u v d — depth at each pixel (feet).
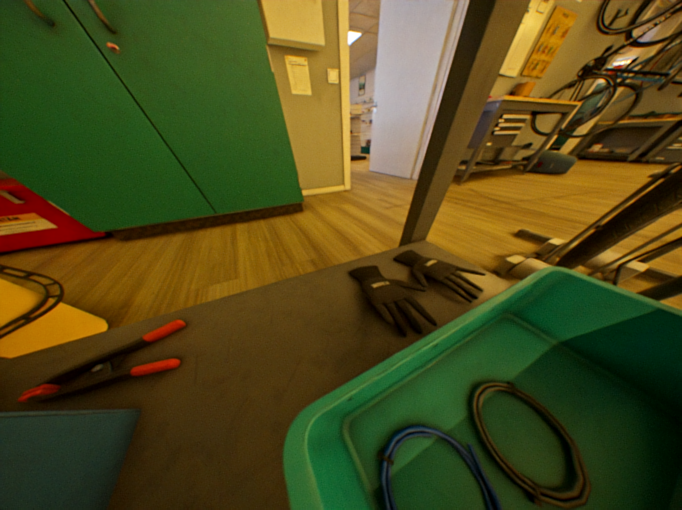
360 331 0.975
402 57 6.101
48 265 2.872
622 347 0.706
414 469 0.559
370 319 1.038
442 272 1.256
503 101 4.852
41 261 2.978
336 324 1.016
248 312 1.104
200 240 3.471
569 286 0.775
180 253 3.079
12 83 1.923
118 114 2.343
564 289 0.792
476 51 0.815
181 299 2.169
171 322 0.983
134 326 1.040
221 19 2.169
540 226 3.601
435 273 1.257
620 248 2.856
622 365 0.723
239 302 1.174
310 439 0.379
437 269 1.282
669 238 3.077
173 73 2.297
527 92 6.346
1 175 3.301
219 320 1.060
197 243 3.370
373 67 16.440
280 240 3.385
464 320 0.583
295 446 0.353
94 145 2.439
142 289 2.337
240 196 3.661
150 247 3.286
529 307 0.931
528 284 0.715
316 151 5.249
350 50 13.132
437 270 1.274
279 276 2.488
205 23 2.144
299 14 3.227
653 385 0.673
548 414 0.642
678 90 9.234
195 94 2.491
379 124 8.211
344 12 3.603
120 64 2.103
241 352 0.895
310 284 1.303
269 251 3.058
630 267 1.892
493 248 2.954
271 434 0.642
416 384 0.751
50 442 0.474
